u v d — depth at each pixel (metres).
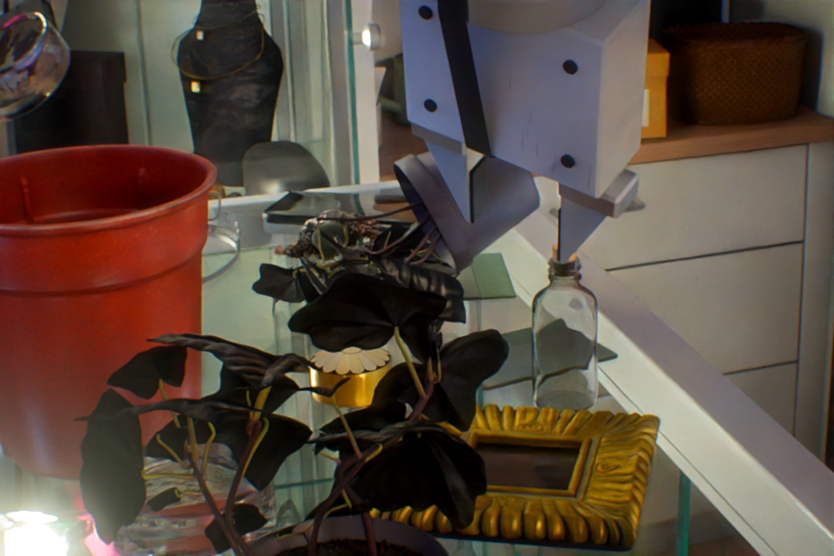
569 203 0.661
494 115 0.634
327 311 0.585
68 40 1.791
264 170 1.505
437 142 0.682
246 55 1.622
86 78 1.646
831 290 2.400
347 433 0.586
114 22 1.801
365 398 0.953
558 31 0.582
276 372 0.565
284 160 1.537
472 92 0.620
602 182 0.628
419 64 0.640
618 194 0.642
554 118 0.615
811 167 2.323
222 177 1.677
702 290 2.330
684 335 2.345
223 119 1.656
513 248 1.279
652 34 2.431
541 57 0.596
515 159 0.645
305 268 1.017
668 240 2.284
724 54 2.251
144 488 0.587
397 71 2.343
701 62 2.260
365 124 1.934
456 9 0.581
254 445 0.620
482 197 0.708
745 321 2.372
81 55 1.665
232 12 1.635
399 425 0.585
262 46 1.621
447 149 0.685
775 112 2.302
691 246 2.300
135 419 0.572
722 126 2.292
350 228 1.202
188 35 1.682
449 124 0.655
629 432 0.863
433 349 0.605
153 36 1.821
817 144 2.314
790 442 0.881
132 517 0.591
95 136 1.669
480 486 0.657
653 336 1.042
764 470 0.851
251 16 1.645
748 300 2.362
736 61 2.257
